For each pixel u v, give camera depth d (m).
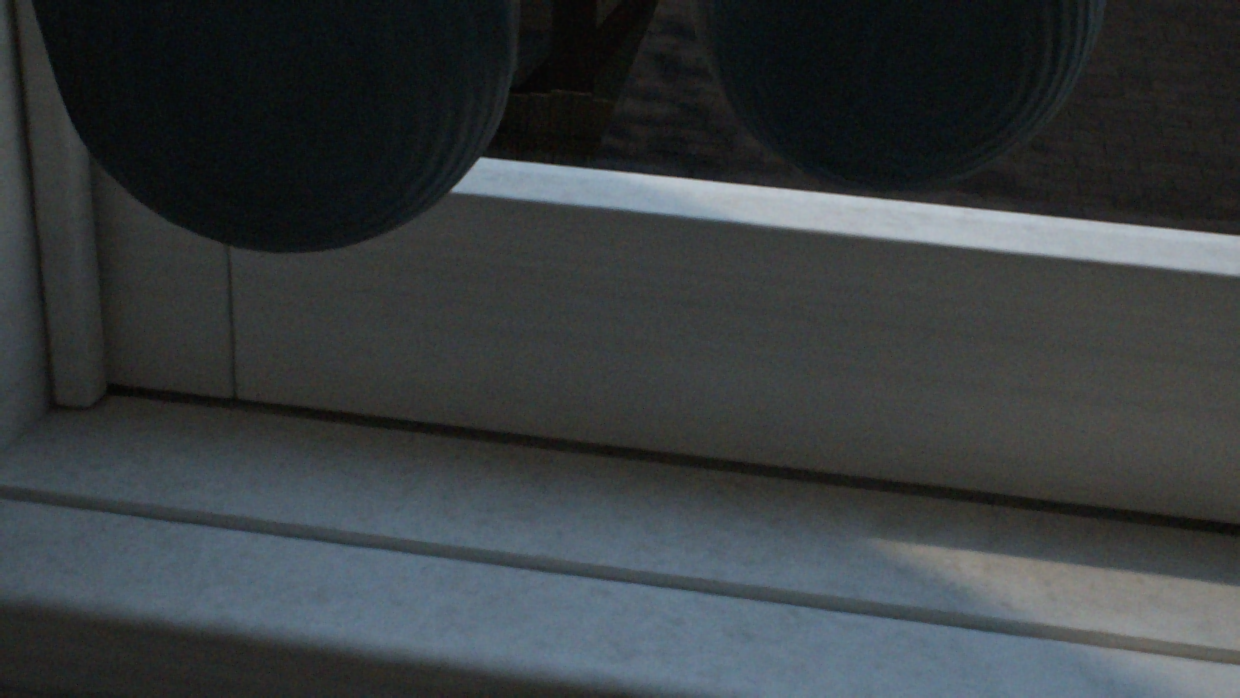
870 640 0.368
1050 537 0.417
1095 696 0.353
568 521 0.410
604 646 0.360
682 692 0.348
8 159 0.414
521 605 0.373
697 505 0.422
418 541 0.397
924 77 0.050
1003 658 0.365
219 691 0.362
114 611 0.363
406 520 0.406
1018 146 0.055
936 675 0.357
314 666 0.356
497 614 0.369
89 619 0.362
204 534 0.394
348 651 0.355
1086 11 0.052
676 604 0.377
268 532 0.403
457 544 0.397
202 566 0.380
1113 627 0.379
